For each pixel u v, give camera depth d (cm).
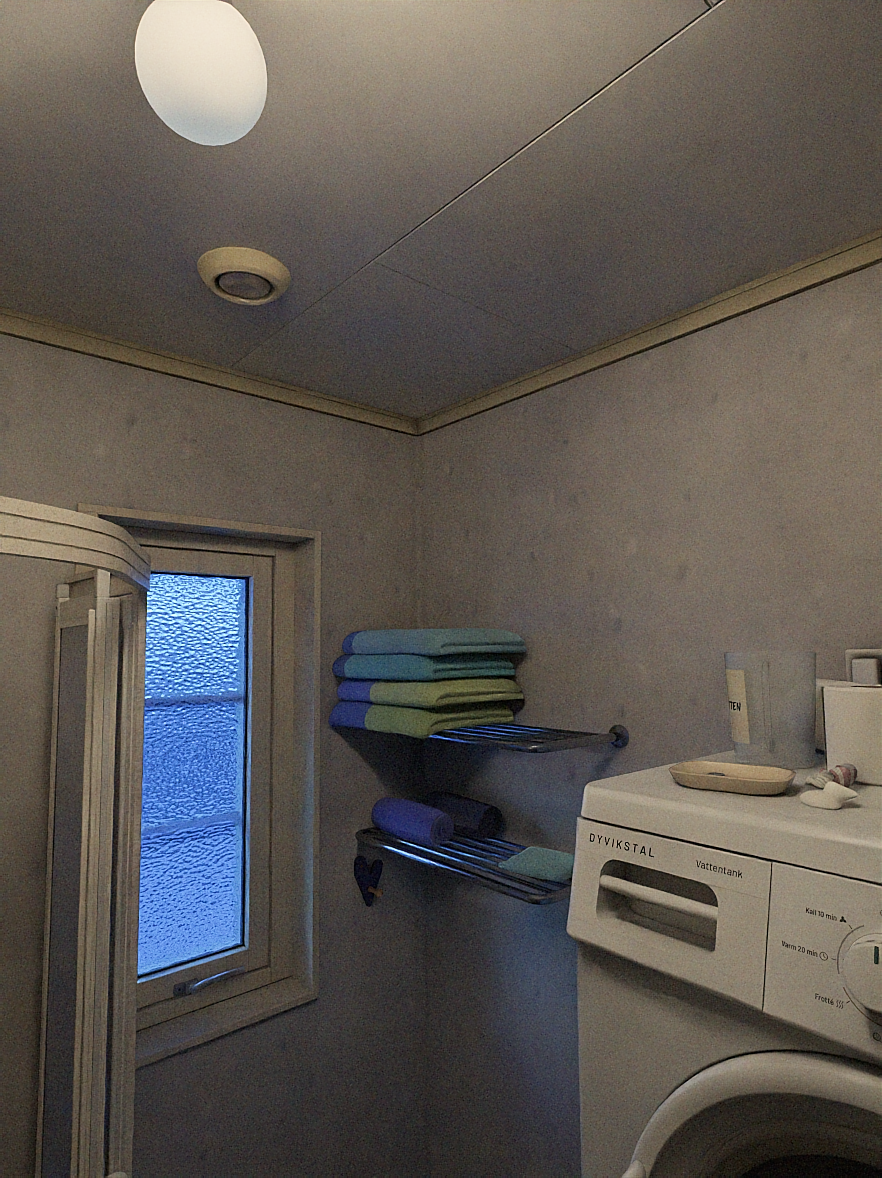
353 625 177.7
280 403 168.2
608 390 147.2
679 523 133.0
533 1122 153.2
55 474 134.5
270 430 165.9
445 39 73.2
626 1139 63.5
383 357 153.3
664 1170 59.5
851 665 105.0
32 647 129.9
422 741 188.5
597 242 110.3
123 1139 99.4
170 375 150.6
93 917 95.9
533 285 123.3
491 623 170.6
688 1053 59.3
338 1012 167.0
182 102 61.0
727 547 125.5
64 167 92.0
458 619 179.9
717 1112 56.2
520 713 161.9
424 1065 181.5
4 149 88.6
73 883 105.7
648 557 137.9
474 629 152.1
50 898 117.2
